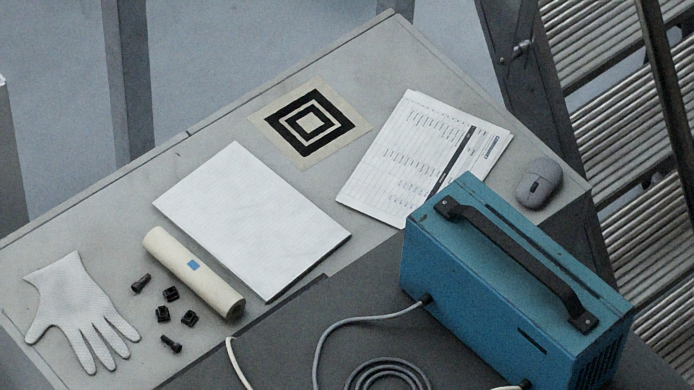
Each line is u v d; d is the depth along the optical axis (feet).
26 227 10.356
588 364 8.211
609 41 11.837
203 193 10.478
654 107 12.522
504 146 10.787
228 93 17.384
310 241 10.304
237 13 17.994
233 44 17.753
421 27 17.966
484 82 17.573
